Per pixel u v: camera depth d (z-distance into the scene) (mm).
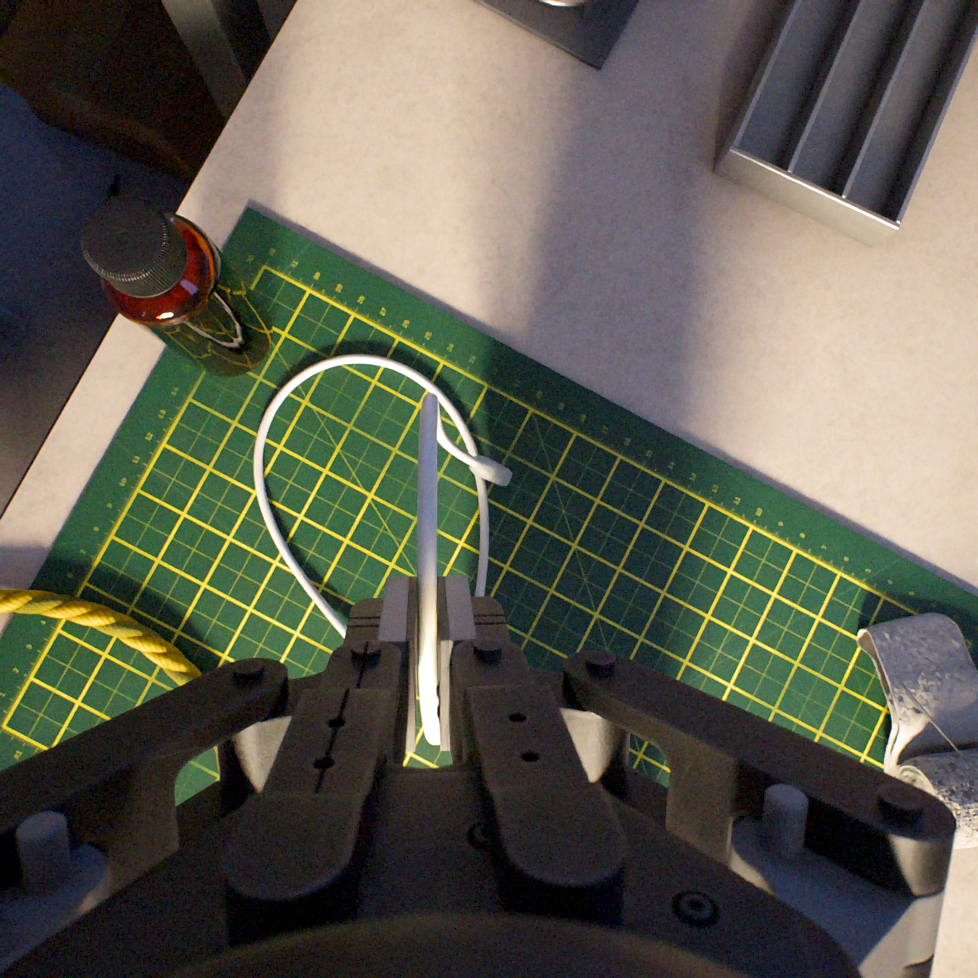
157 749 103
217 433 385
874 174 412
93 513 379
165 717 111
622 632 389
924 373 409
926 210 416
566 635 387
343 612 382
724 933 75
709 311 405
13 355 987
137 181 1011
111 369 387
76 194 1006
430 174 402
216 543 381
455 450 330
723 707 116
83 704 373
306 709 104
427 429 181
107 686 374
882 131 414
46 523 380
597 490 393
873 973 84
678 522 394
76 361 991
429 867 84
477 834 88
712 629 391
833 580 396
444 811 93
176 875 82
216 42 543
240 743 119
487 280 400
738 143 386
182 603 378
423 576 166
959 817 347
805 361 406
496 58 409
